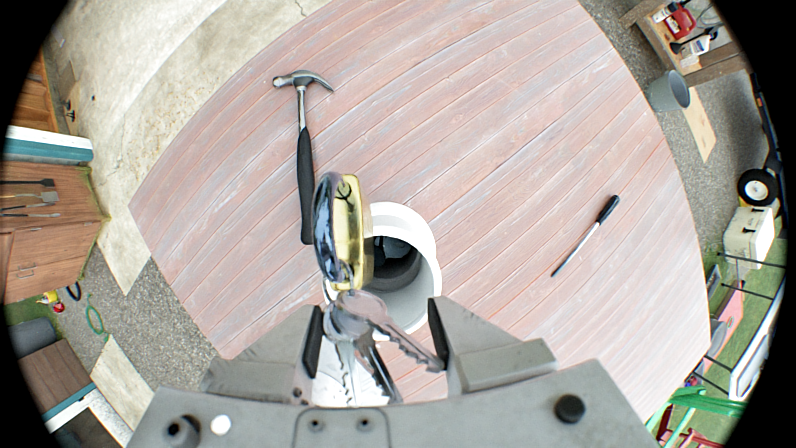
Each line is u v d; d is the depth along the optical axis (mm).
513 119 463
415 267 355
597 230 487
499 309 502
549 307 504
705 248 1309
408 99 460
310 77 433
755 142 1191
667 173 471
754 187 1066
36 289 839
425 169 474
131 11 1084
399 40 446
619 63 442
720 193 1258
